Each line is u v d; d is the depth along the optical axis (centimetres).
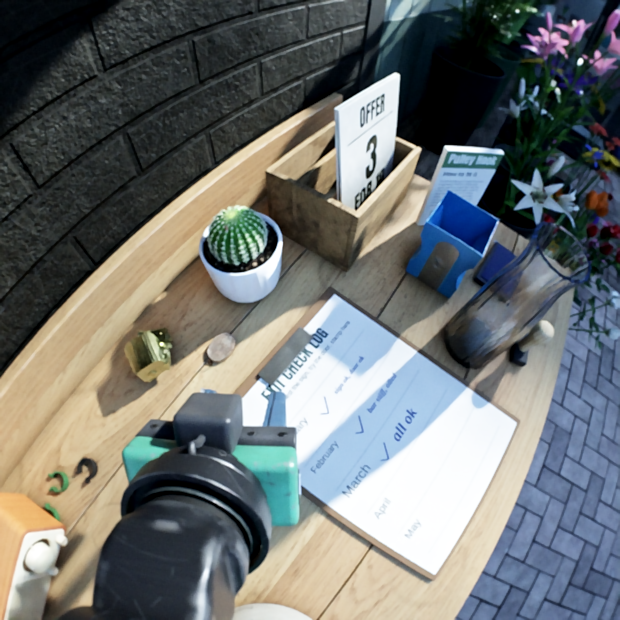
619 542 91.6
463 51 64.8
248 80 36.8
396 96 37.6
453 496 31.4
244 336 40.1
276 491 11.9
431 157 87.4
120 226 33.2
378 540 29.0
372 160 40.6
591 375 134.7
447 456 33.7
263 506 10.1
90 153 24.8
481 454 33.8
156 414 34.4
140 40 21.8
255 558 10.5
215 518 8.5
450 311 43.7
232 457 11.4
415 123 96.8
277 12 32.3
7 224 20.5
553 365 40.3
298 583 26.6
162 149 32.5
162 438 13.0
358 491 31.6
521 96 69.0
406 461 33.3
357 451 33.7
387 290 44.7
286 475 11.8
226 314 41.4
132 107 25.9
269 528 9.9
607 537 93.7
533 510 103.6
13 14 11.3
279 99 44.3
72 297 30.0
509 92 126.0
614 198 219.0
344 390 37.1
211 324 40.6
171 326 40.0
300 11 35.0
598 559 89.0
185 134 34.0
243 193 46.4
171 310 41.1
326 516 30.5
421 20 64.6
